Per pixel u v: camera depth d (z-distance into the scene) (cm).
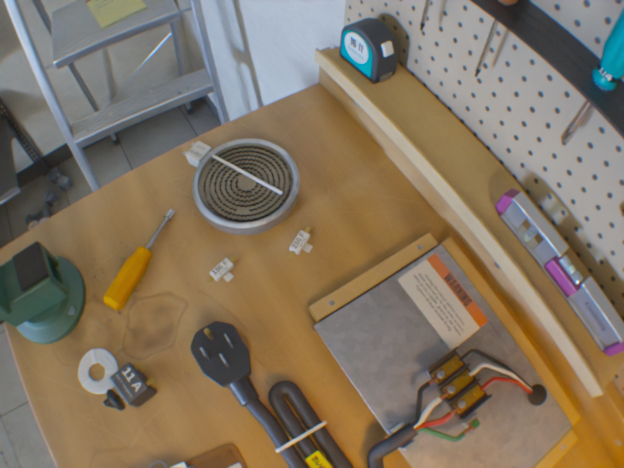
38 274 51.9
